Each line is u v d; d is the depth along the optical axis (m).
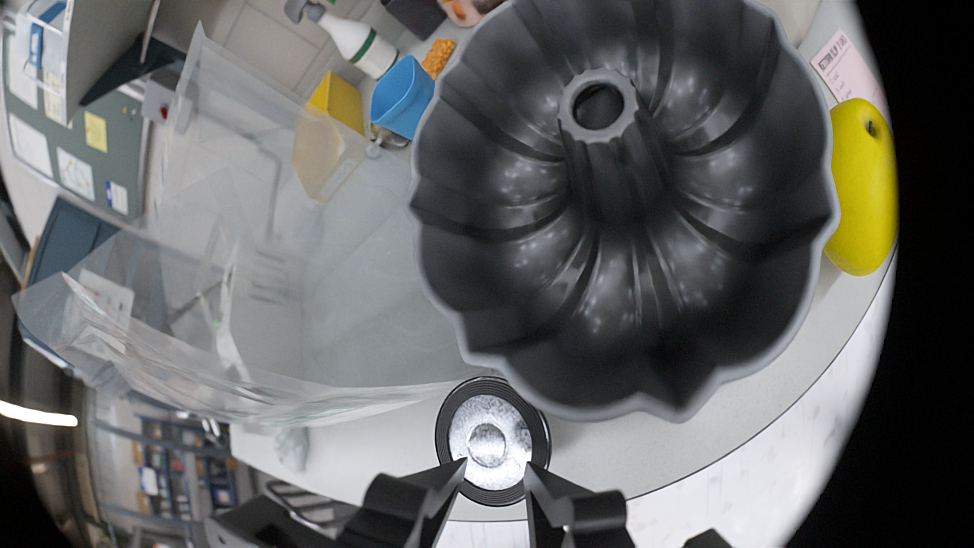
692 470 0.082
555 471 0.148
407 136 0.288
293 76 0.584
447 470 0.100
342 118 0.477
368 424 0.285
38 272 0.311
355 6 0.501
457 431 0.161
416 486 0.070
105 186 0.562
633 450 0.119
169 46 0.389
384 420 0.272
